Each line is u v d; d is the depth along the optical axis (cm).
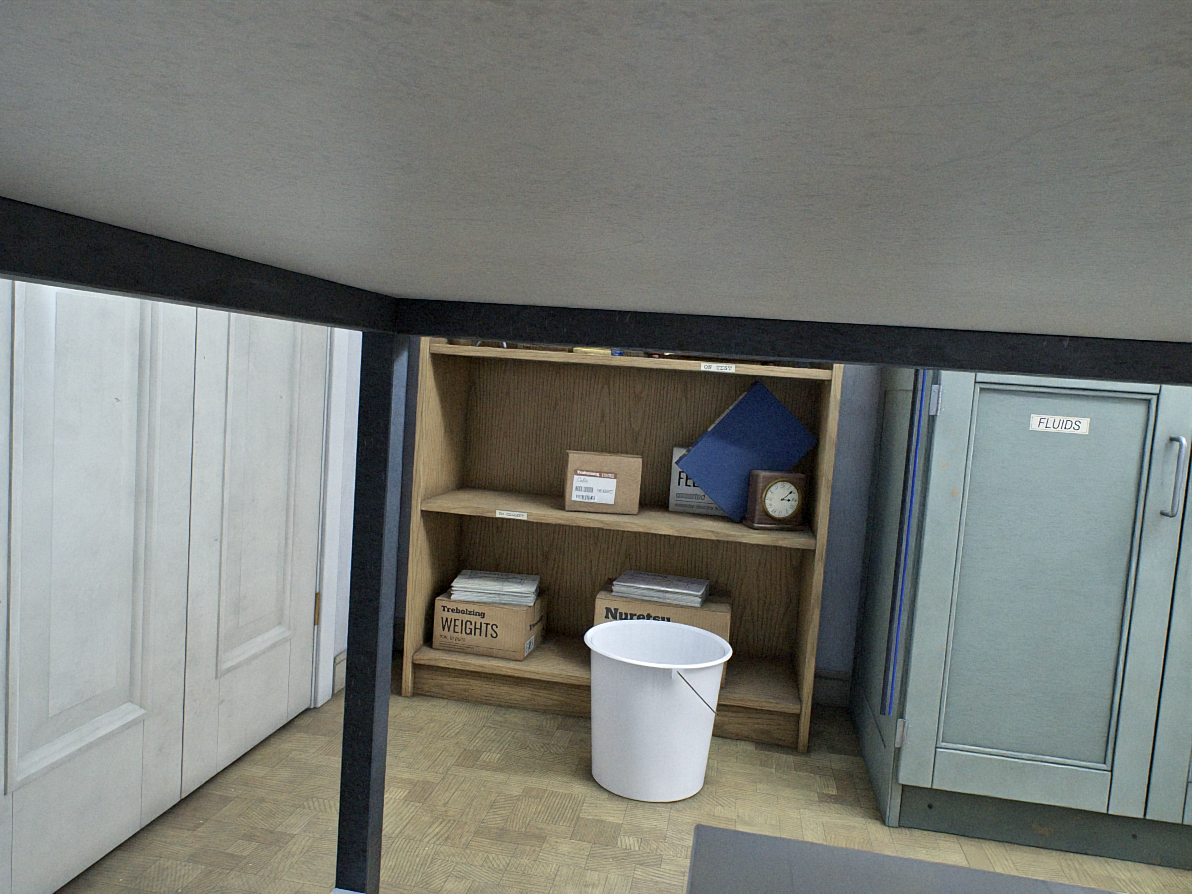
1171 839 143.5
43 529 109.4
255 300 57.4
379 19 15.4
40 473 108.3
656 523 183.1
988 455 142.9
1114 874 140.4
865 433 202.2
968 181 23.7
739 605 208.6
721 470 189.7
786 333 73.4
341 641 195.7
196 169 29.4
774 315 70.1
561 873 129.6
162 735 135.3
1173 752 140.1
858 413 202.2
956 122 18.8
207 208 37.2
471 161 25.5
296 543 171.1
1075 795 143.2
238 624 154.5
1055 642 143.1
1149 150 19.8
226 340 143.1
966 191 24.8
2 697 104.4
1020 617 143.8
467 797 150.6
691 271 46.6
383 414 80.7
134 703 129.1
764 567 206.9
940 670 145.6
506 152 24.1
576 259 45.1
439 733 176.1
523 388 214.3
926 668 146.0
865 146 21.1
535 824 143.2
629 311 75.9
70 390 111.3
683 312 73.5
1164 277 37.5
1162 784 140.7
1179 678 139.1
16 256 38.8
